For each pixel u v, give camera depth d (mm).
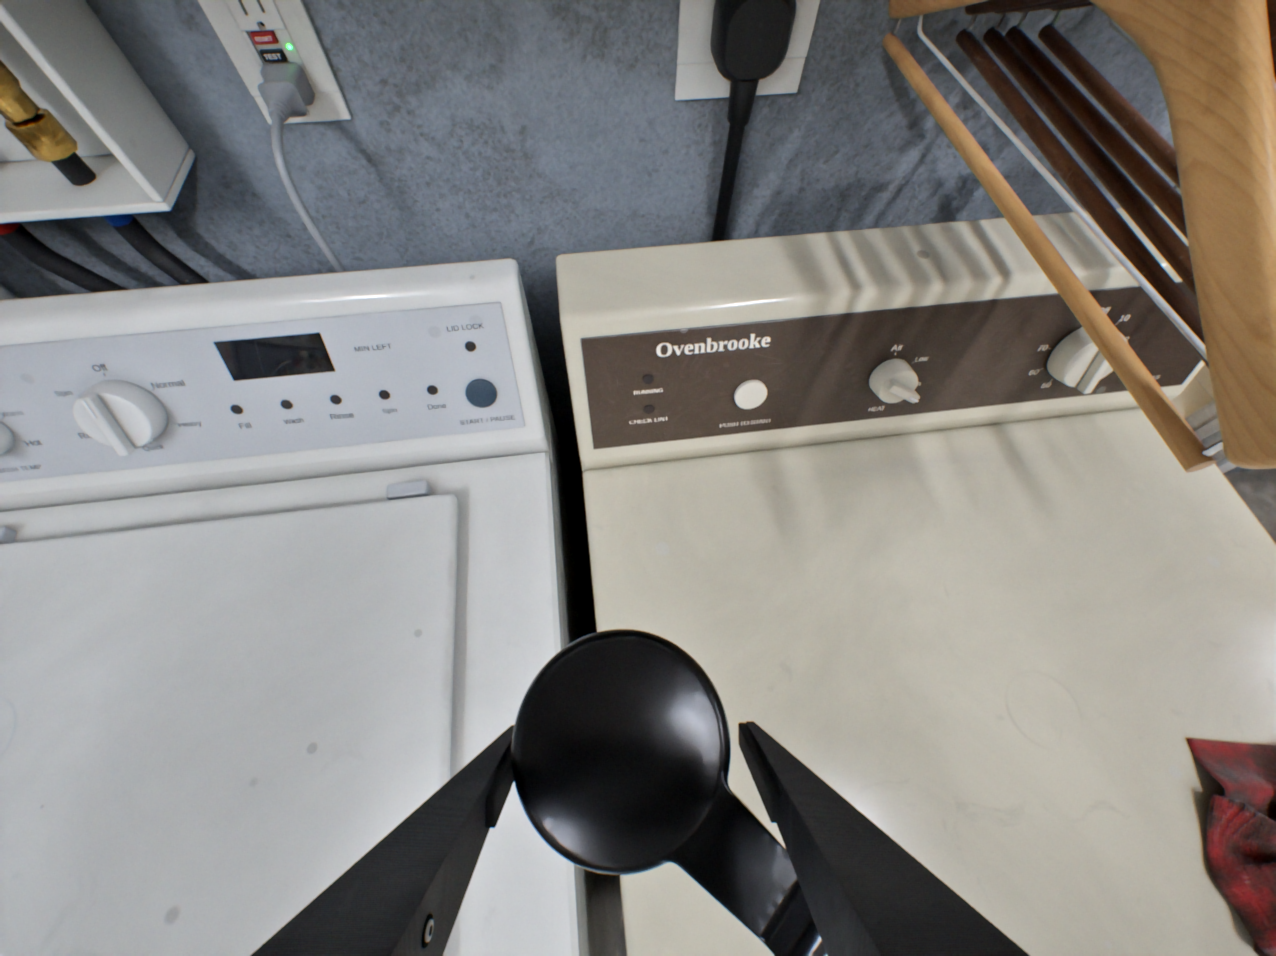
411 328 484
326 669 452
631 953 382
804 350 501
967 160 366
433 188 540
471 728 451
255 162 497
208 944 365
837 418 565
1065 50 432
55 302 454
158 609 475
